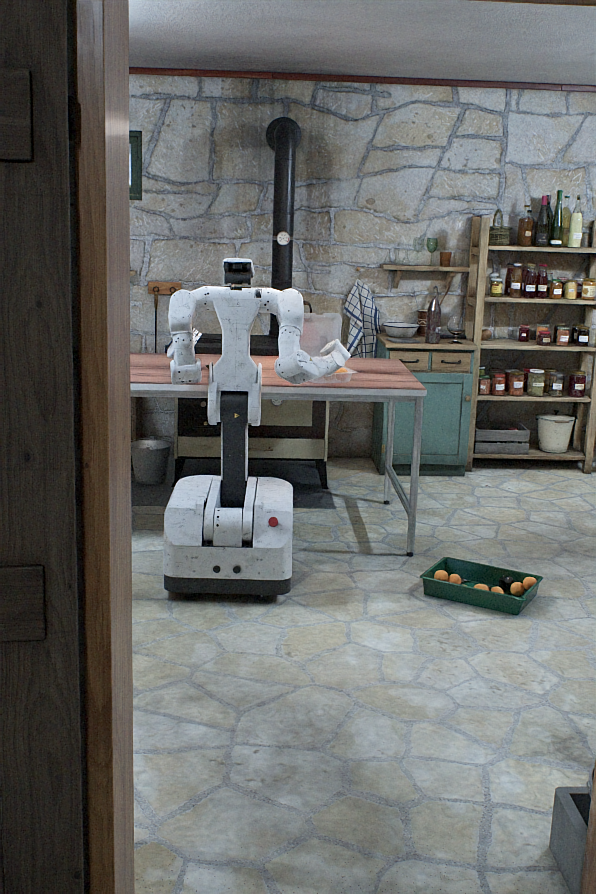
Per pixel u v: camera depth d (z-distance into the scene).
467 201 6.273
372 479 6.116
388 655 3.775
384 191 6.232
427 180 6.232
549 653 3.834
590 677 3.649
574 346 6.243
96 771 1.741
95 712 1.715
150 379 4.664
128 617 1.951
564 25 4.089
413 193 6.244
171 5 3.937
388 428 5.532
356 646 3.843
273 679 3.559
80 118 1.491
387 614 4.147
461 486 6.027
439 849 2.654
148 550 4.792
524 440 6.346
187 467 6.234
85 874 1.801
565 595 4.405
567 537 5.171
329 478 6.107
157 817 2.753
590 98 6.162
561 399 6.278
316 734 3.205
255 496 4.505
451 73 5.790
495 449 6.350
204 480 4.580
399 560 4.768
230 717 3.293
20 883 1.701
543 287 6.146
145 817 2.751
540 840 2.704
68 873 1.713
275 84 6.056
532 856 2.637
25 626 1.579
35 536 1.566
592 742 3.207
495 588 4.269
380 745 3.152
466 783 2.960
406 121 6.141
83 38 1.465
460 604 4.271
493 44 4.657
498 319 6.453
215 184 6.176
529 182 6.262
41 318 1.491
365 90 6.091
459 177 6.234
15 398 1.511
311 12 3.994
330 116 6.116
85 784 1.759
